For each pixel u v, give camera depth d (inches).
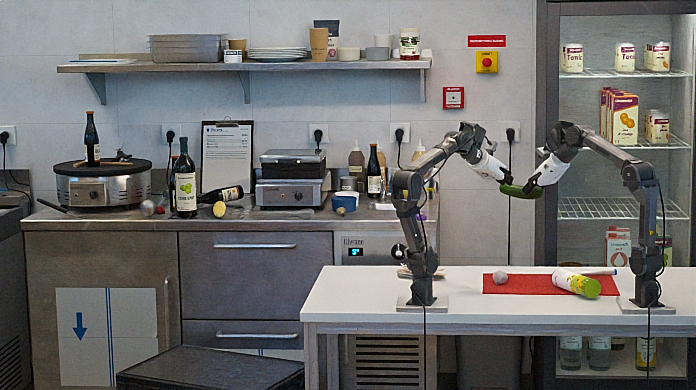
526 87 197.27
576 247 198.43
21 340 203.10
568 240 198.38
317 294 156.00
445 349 205.97
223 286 179.35
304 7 198.74
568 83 194.16
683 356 181.32
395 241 175.74
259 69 189.29
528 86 197.22
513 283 159.36
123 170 185.60
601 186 196.37
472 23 196.44
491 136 199.17
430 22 197.09
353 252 176.59
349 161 197.62
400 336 178.05
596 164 195.86
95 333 182.57
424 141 200.43
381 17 197.75
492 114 198.56
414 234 145.31
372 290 157.61
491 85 197.79
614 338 195.26
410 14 197.20
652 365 183.83
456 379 206.33
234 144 202.40
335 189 202.16
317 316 147.01
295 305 178.72
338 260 177.09
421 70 198.33
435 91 198.87
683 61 181.35
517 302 150.06
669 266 181.29
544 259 176.22
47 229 179.80
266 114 202.34
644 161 195.01
